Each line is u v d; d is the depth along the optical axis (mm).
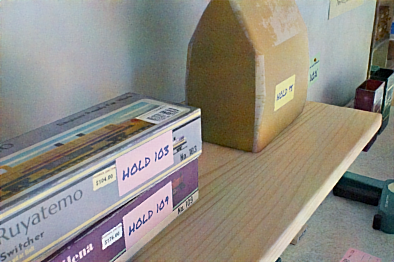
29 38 456
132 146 335
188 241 384
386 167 1172
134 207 352
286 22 558
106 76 556
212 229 398
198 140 404
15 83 453
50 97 492
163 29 627
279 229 396
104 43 542
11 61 444
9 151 326
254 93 501
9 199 267
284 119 583
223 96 522
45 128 362
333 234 921
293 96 592
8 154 321
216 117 537
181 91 694
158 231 389
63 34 489
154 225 380
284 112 577
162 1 613
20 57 452
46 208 282
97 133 351
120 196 336
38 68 472
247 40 485
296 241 884
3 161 311
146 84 622
